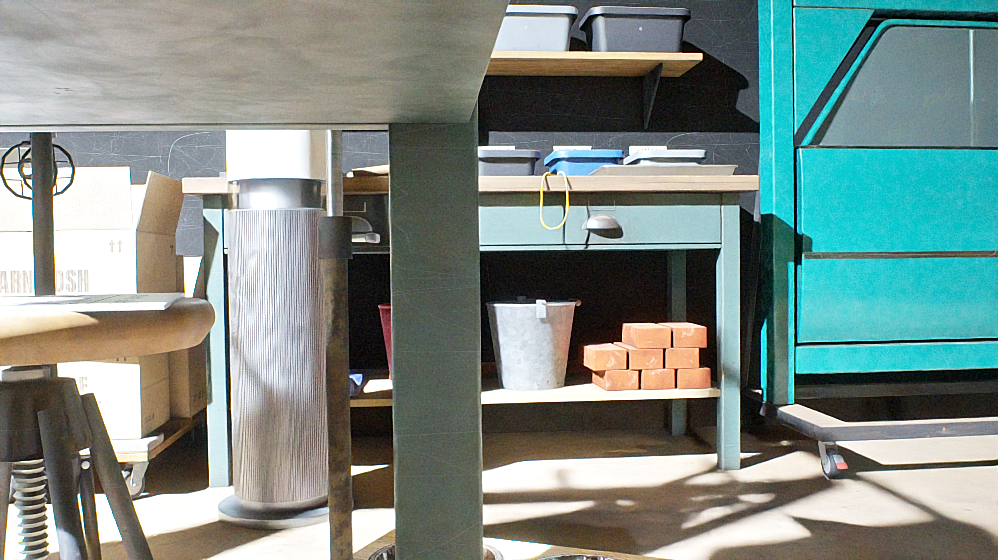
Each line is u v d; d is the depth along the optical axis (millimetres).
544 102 2867
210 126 486
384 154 2826
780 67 2472
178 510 2005
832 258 2472
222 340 2202
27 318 607
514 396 2291
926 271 2502
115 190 2009
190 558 1675
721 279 2319
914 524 1825
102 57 311
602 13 2632
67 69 329
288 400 1911
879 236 2483
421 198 475
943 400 3018
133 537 814
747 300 2746
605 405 2912
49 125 476
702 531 1811
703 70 2911
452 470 480
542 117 2868
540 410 2893
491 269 2867
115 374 2078
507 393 2327
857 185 2479
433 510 480
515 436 2826
